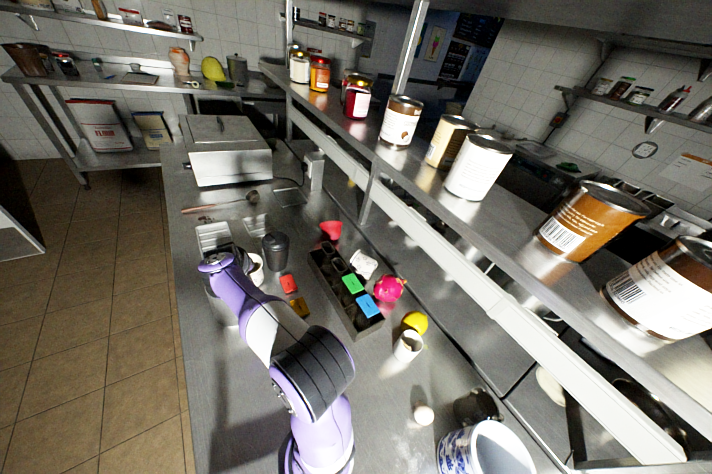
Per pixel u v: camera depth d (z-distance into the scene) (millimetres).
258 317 233
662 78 1972
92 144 2199
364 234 1055
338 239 994
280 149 1518
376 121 867
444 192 543
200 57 2486
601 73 2244
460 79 6122
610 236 384
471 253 883
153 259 1775
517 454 447
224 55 2572
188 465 1049
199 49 2443
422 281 908
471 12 574
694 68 1841
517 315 580
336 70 3270
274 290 759
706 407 267
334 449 245
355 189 1324
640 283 328
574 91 2205
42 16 1710
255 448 483
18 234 1502
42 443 1017
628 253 2148
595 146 2396
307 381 181
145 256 1781
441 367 677
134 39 2181
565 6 339
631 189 2102
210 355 590
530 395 666
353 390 593
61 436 1042
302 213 1077
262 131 2954
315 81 1004
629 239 2356
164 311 1514
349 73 854
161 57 2342
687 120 1778
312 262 816
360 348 674
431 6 636
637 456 451
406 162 633
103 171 2412
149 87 1927
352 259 818
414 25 618
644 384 302
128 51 2209
